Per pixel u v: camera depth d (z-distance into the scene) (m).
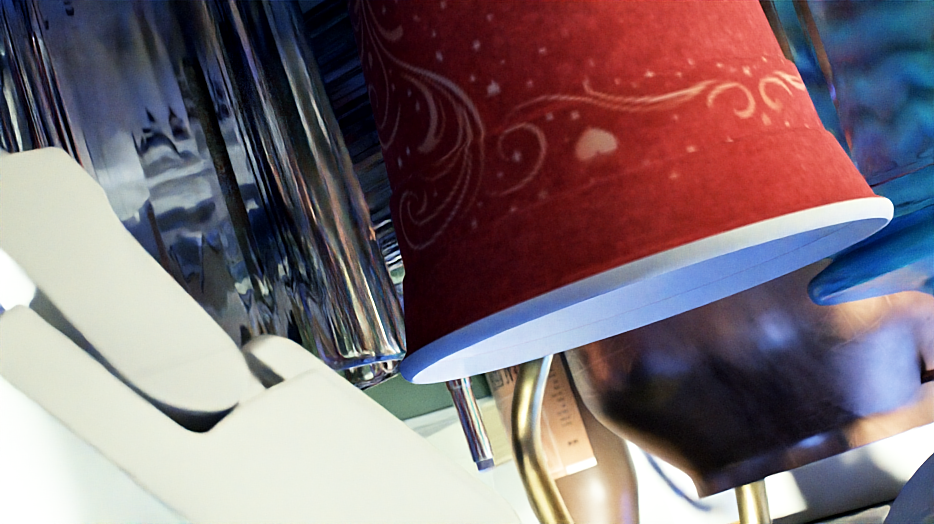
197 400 0.130
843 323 0.600
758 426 0.616
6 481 0.125
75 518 0.124
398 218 0.306
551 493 0.741
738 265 0.344
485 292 0.284
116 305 0.133
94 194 0.142
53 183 0.141
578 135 0.282
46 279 0.132
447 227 0.292
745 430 0.618
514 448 0.747
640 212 0.277
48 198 0.139
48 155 0.143
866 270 0.488
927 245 0.477
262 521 0.124
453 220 0.291
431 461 0.138
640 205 0.277
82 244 0.137
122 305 0.134
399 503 0.133
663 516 1.091
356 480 0.132
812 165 0.289
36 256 0.133
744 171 0.281
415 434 0.144
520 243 0.282
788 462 0.619
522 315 0.278
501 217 0.285
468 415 0.577
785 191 0.282
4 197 0.136
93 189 0.143
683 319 0.607
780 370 0.603
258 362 0.142
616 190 0.279
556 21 0.287
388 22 0.301
